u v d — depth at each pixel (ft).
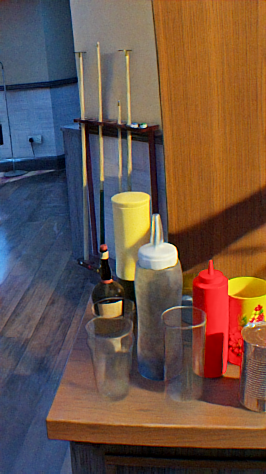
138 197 3.502
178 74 3.296
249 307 2.795
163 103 3.396
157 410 2.679
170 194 3.633
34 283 11.919
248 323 2.823
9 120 21.481
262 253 3.627
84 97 10.565
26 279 12.166
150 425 2.584
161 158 9.073
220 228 3.636
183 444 2.557
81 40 10.248
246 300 2.788
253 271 3.699
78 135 11.719
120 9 9.123
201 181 3.538
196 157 3.481
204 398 2.706
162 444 2.589
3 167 21.977
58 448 6.913
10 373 8.748
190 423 2.542
